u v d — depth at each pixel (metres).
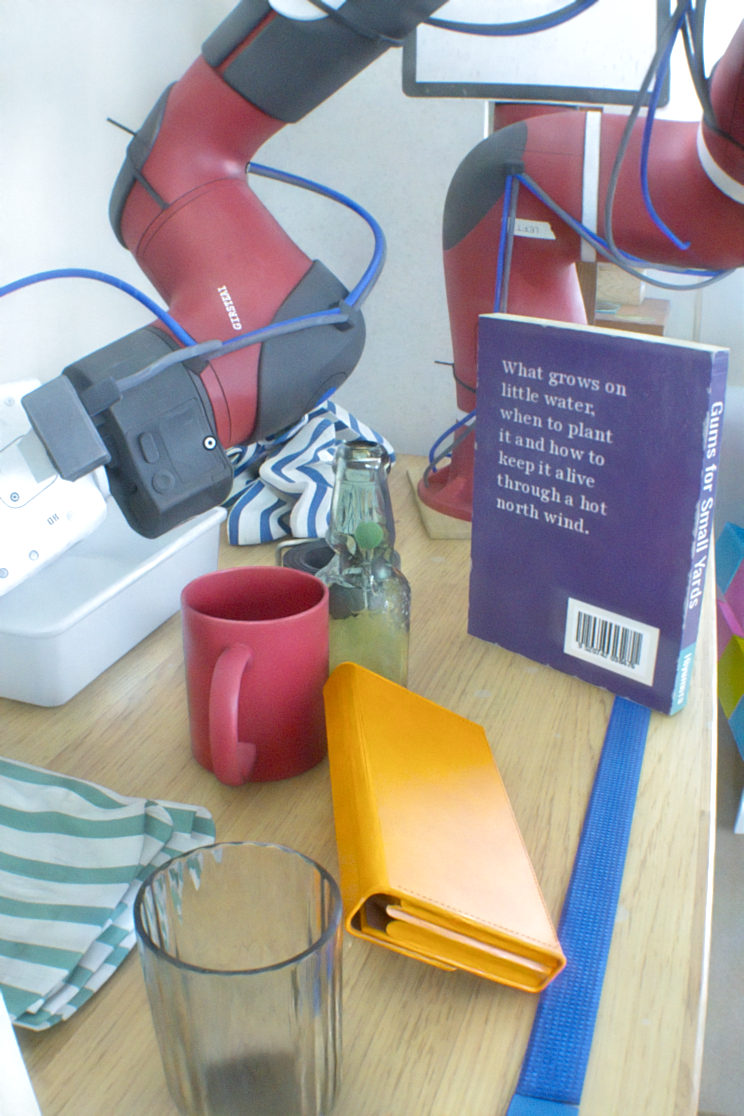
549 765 0.559
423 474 0.992
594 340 0.578
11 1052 0.215
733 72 0.534
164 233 0.548
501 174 0.778
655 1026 0.368
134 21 0.870
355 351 0.571
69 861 0.441
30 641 0.585
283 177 0.625
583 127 0.753
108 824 0.450
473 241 0.836
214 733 0.481
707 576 0.839
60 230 0.834
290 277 0.544
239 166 0.574
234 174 0.566
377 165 1.122
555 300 0.877
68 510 0.488
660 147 0.735
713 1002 1.373
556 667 0.667
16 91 0.730
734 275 3.293
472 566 0.702
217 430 0.526
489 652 0.696
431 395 1.207
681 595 0.579
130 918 0.417
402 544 0.901
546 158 0.757
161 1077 0.342
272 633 0.505
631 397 0.570
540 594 0.662
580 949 0.413
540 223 0.785
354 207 0.621
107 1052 0.352
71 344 0.885
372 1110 0.331
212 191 0.548
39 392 0.410
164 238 0.549
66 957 0.379
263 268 0.541
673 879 0.459
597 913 0.435
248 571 0.573
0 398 0.475
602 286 3.080
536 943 0.380
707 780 0.541
